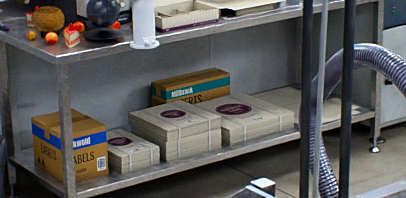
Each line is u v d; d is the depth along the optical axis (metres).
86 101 5.664
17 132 5.467
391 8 5.842
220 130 5.314
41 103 5.510
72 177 4.805
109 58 5.684
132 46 4.673
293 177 5.593
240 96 5.854
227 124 5.425
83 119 5.067
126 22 5.101
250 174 5.645
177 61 5.945
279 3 5.398
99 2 4.733
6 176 5.354
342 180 1.466
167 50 5.889
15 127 5.453
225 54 6.129
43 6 5.308
